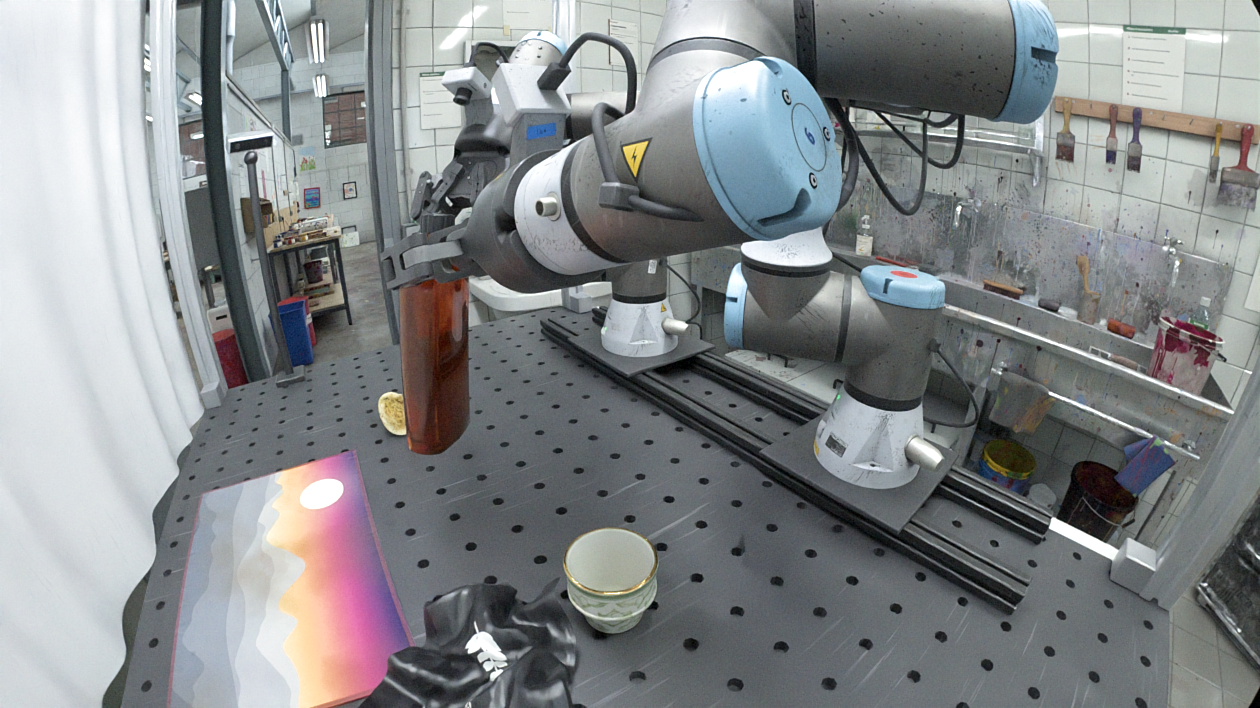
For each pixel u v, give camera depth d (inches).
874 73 5.98
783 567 15.19
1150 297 35.68
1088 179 40.38
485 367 31.82
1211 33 19.78
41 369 8.16
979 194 55.97
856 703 9.74
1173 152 28.76
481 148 16.59
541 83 8.86
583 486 20.07
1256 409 6.00
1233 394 26.83
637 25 67.89
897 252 70.65
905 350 15.15
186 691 7.98
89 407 11.07
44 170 8.78
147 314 18.05
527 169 8.85
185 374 22.93
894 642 11.41
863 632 12.04
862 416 16.77
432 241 11.24
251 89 241.13
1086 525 37.33
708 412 23.42
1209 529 7.39
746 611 13.54
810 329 16.45
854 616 12.70
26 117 7.18
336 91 301.02
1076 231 43.54
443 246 10.06
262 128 135.19
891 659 10.86
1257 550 22.71
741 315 17.37
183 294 23.32
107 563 9.80
